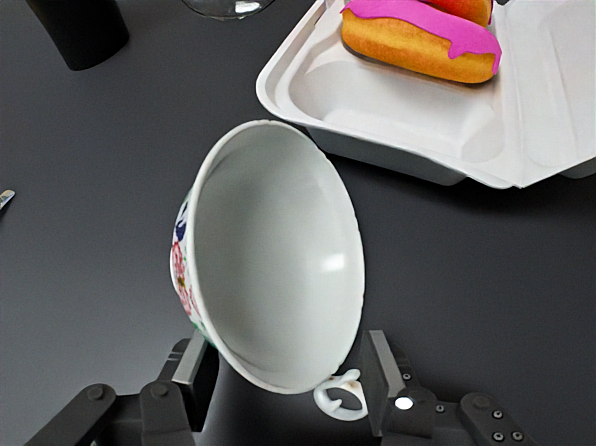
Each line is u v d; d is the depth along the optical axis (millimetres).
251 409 146
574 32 179
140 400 84
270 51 267
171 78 259
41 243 193
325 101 218
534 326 153
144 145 225
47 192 213
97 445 81
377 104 215
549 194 190
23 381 151
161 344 162
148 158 219
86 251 188
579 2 188
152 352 160
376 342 121
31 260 188
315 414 144
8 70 311
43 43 333
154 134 229
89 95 262
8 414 143
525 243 176
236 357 103
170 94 249
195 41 285
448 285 168
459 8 188
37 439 64
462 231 182
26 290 178
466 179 198
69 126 245
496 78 190
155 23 314
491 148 170
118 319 168
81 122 245
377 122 220
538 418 131
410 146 146
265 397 148
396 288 170
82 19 242
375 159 192
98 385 87
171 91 251
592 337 146
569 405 132
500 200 190
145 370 155
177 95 248
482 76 167
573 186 193
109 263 184
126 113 244
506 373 144
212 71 259
